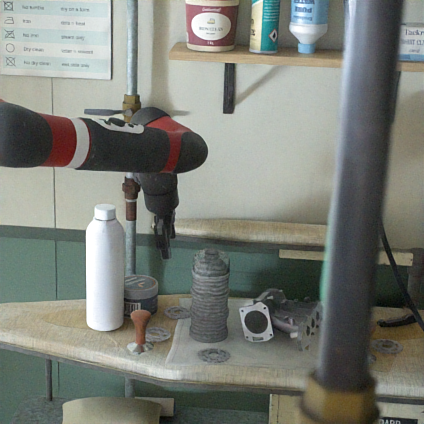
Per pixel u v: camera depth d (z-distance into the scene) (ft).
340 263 1.207
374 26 1.097
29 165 5.005
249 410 8.244
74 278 7.965
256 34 6.758
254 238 7.176
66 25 7.228
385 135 1.149
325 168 7.443
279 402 6.332
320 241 7.135
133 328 6.781
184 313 7.021
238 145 7.444
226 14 6.695
